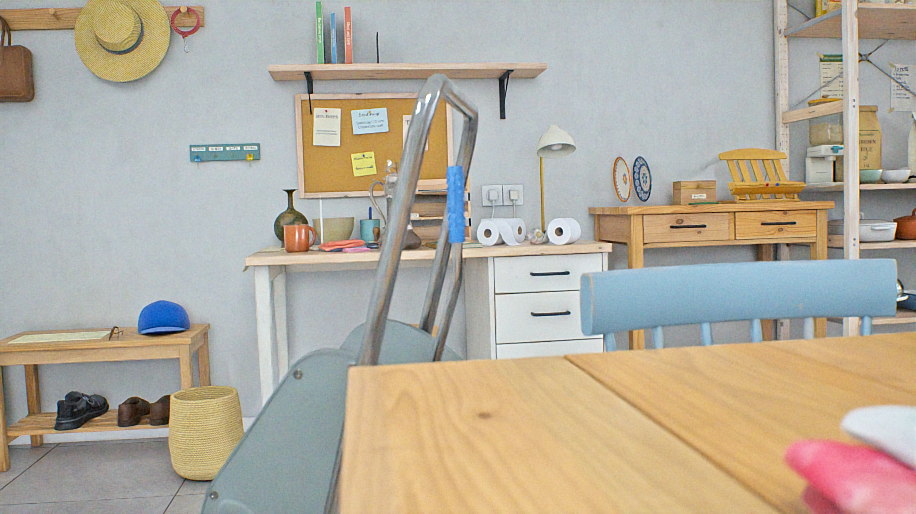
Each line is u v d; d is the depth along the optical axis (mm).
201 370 2910
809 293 868
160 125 2883
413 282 3051
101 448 2810
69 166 2847
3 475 2519
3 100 2730
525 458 375
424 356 1002
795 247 3264
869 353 592
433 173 3024
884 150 3294
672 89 3146
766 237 2752
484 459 376
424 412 467
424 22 2993
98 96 2845
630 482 338
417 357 1004
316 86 2953
